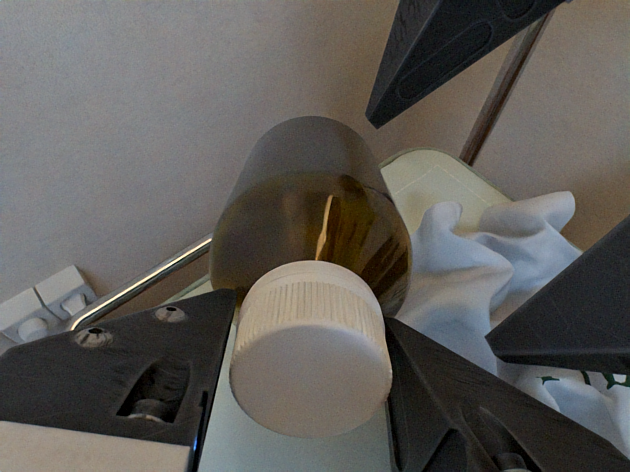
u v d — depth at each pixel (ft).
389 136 3.695
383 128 3.524
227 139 2.399
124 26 1.617
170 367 0.241
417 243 1.123
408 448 0.292
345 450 0.957
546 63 2.549
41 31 1.449
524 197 3.179
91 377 0.210
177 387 0.230
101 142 1.888
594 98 2.444
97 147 1.892
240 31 1.971
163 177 2.275
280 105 2.498
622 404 0.718
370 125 3.349
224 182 2.641
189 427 0.189
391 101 0.435
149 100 1.903
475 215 1.330
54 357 0.220
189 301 0.333
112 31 1.600
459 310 0.886
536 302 0.236
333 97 2.784
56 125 1.703
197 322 0.298
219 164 2.498
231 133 2.388
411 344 0.342
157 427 0.185
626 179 2.542
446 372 0.304
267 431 0.975
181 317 0.295
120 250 2.441
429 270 1.092
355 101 2.984
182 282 3.103
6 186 1.739
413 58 0.407
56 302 2.180
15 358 0.212
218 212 2.811
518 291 1.117
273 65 2.249
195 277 3.173
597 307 0.207
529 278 1.066
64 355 0.224
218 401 1.003
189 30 1.801
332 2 2.221
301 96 2.567
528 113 2.804
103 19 1.552
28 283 2.161
